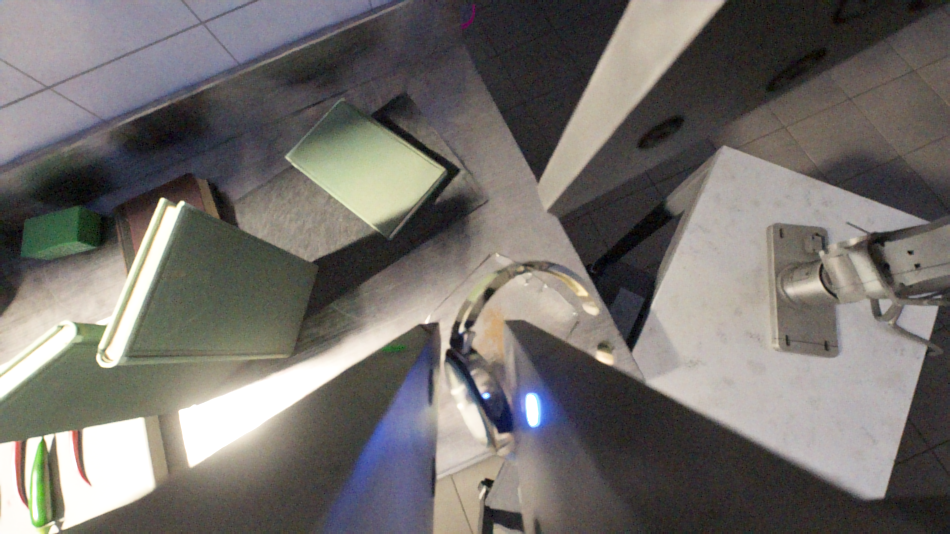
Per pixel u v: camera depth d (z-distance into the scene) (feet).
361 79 1.736
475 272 1.472
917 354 1.440
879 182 4.197
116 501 1.373
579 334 1.374
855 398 1.422
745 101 0.202
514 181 1.556
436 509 3.786
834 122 4.428
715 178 1.697
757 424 1.431
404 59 1.730
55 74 1.268
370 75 1.735
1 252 1.713
